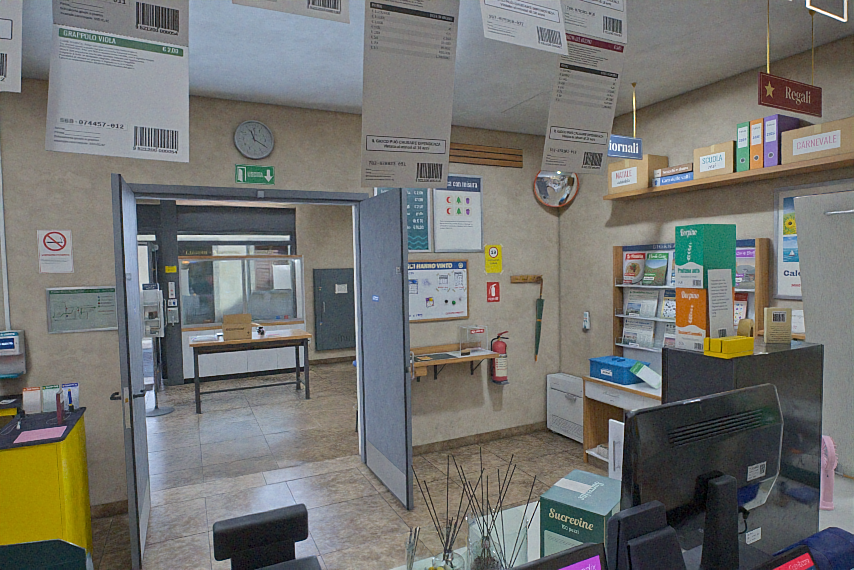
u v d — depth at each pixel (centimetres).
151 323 616.7
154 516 361.4
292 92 377.1
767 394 95.9
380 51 47.0
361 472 434.3
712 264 124.6
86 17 36.4
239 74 339.2
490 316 501.0
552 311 534.8
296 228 897.6
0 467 233.1
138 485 304.2
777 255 335.6
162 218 758.6
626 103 418.8
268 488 405.5
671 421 83.9
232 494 395.6
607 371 419.3
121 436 365.7
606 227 474.1
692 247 126.0
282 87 366.0
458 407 488.7
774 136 311.9
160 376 795.4
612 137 362.8
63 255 346.4
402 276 354.3
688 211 395.8
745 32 289.2
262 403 662.8
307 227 905.7
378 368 406.9
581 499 110.7
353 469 441.2
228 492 399.6
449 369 482.9
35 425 264.5
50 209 342.4
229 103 389.9
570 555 70.8
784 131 313.0
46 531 241.8
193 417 604.9
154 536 333.9
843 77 297.6
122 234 285.1
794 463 128.5
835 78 301.4
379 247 393.8
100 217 355.4
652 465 80.9
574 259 515.0
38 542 66.8
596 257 487.2
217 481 420.4
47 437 244.7
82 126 35.2
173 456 478.6
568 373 529.8
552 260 532.4
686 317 128.7
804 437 130.1
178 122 38.1
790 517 128.7
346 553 311.1
